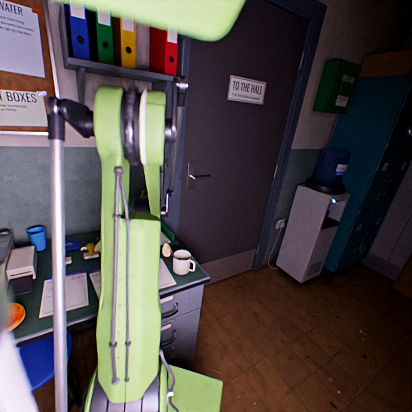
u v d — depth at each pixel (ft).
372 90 5.826
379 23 6.053
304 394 4.276
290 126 5.761
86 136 1.169
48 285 2.908
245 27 4.249
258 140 5.497
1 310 0.214
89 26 2.962
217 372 4.481
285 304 6.302
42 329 2.369
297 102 5.562
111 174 1.135
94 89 3.425
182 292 3.318
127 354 1.191
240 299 6.305
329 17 5.137
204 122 4.578
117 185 1.095
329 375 4.645
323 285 7.199
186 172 4.817
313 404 4.139
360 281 7.571
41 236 3.451
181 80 1.181
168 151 4.346
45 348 3.094
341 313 6.205
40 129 3.254
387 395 4.405
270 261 7.940
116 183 1.095
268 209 6.671
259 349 5.011
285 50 4.893
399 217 7.429
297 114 5.722
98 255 3.504
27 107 3.089
